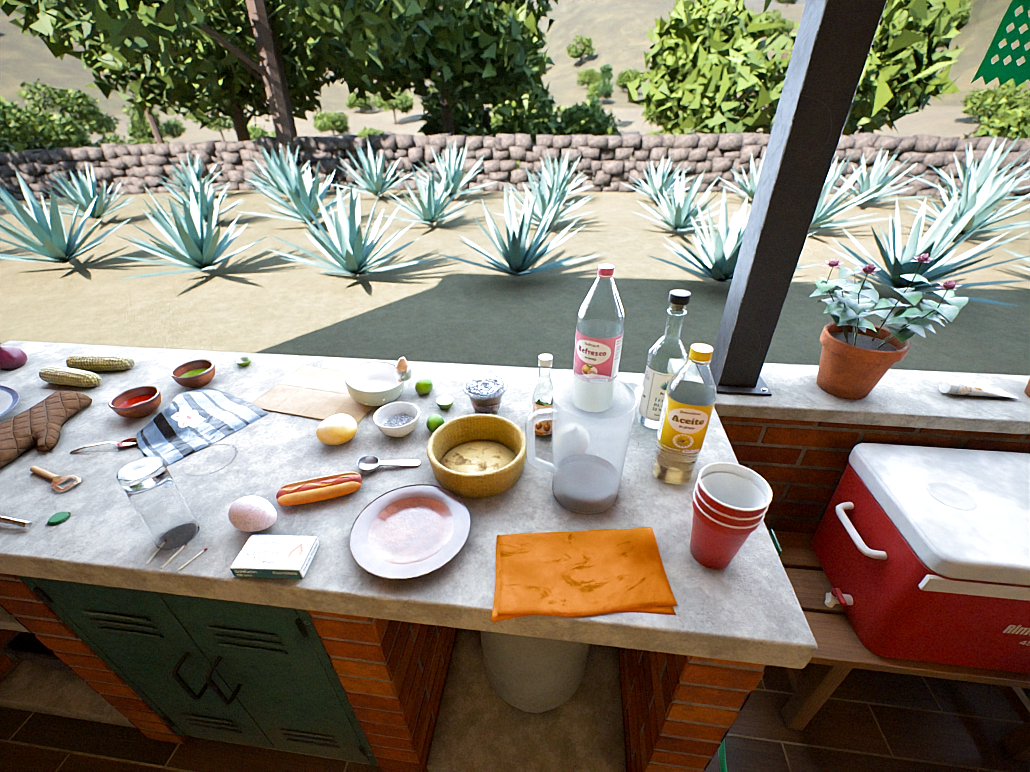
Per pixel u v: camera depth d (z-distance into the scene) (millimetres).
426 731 1167
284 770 1223
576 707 1288
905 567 942
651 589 672
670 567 707
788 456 1280
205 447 968
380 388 1136
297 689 972
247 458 937
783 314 3764
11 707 1350
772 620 633
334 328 3638
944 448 1114
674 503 819
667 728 850
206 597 733
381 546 736
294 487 821
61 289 4500
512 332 3534
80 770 1228
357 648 830
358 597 675
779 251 1012
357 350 3309
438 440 906
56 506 831
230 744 1274
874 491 1041
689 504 816
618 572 698
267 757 1248
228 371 1245
